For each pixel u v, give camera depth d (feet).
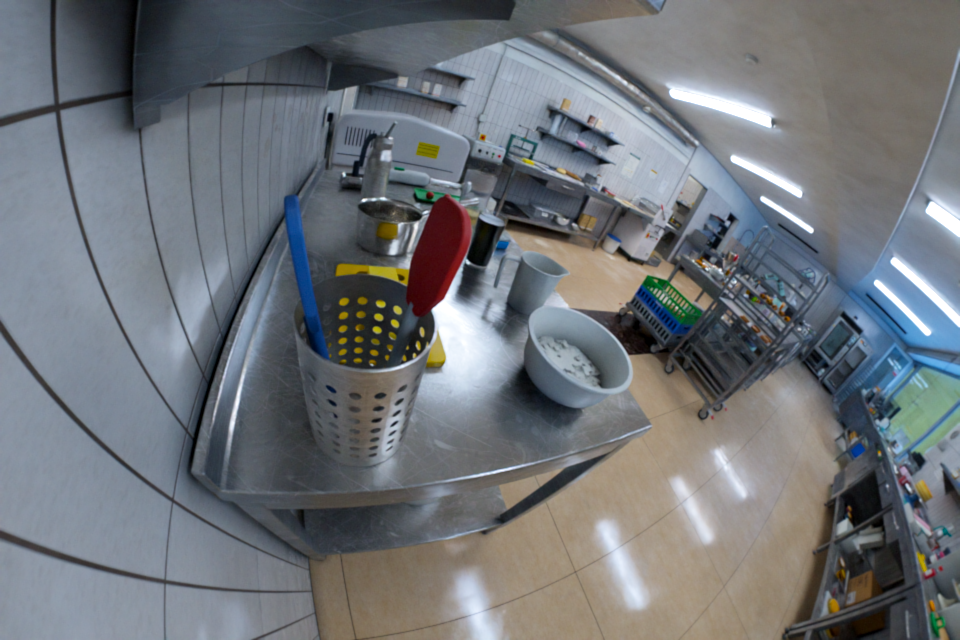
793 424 8.167
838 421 10.827
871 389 9.183
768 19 2.153
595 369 1.686
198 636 0.351
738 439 6.315
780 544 3.574
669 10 3.913
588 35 7.699
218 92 0.641
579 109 11.397
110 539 0.234
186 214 0.673
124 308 0.419
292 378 1.168
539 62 9.578
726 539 3.713
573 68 9.958
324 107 2.913
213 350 0.983
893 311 7.814
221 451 0.772
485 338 1.796
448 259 0.712
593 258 13.636
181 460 0.630
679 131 12.175
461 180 10.750
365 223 2.017
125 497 0.328
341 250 2.065
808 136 4.583
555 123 11.137
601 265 13.237
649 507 4.159
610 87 10.812
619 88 10.384
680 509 4.205
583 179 13.291
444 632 2.212
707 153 14.533
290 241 0.454
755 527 3.969
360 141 3.953
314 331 0.662
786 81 3.388
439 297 0.755
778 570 3.022
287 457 0.907
